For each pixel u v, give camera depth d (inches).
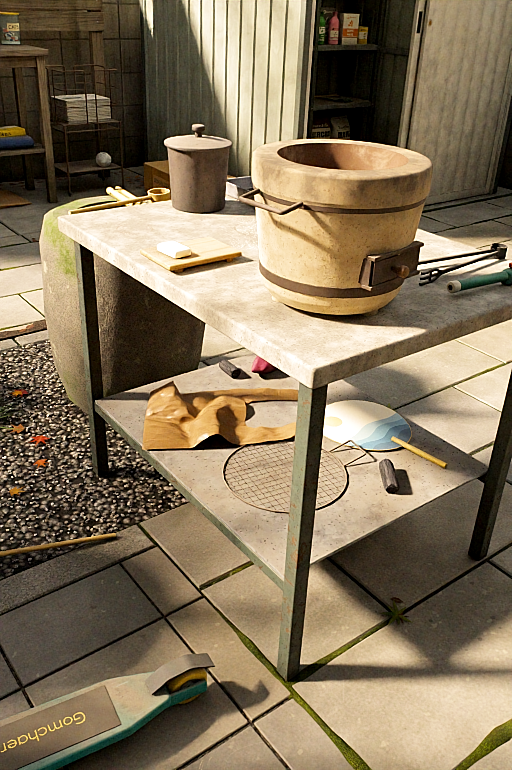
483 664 55.79
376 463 62.80
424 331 44.57
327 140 48.55
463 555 66.51
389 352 43.01
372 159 47.49
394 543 67.57
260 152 44.20
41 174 183.78
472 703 52.69
